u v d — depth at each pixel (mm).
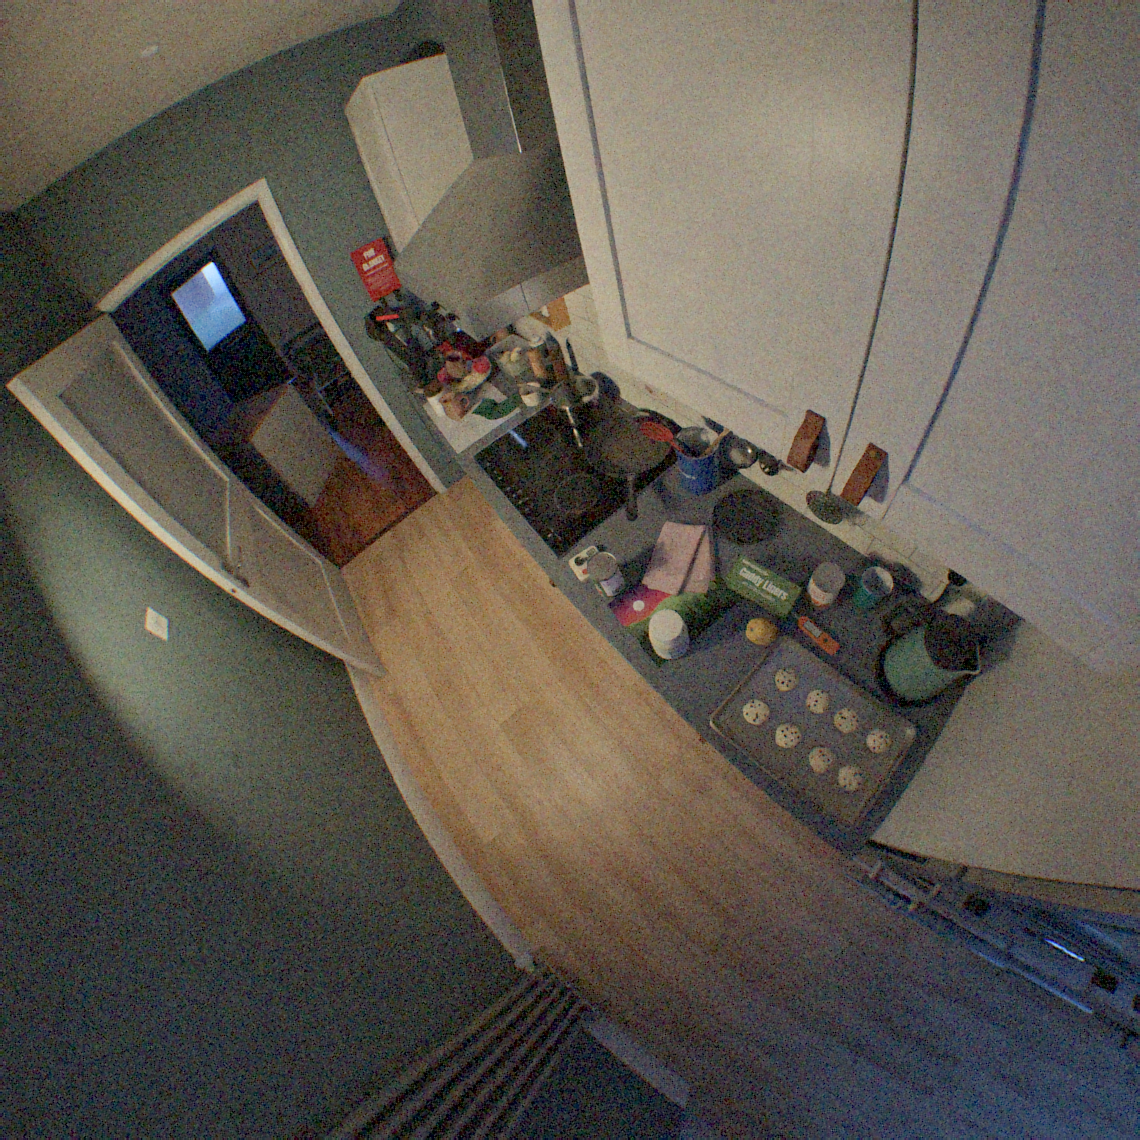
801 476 1044
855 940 893
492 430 1494
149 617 590
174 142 582
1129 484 213
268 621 1249
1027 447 280
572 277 696
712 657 904
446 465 2481
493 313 626
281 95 817
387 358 1871
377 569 2196
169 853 247
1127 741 209
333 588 1892
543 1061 410
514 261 628
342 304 1559
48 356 336
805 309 370
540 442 1412
